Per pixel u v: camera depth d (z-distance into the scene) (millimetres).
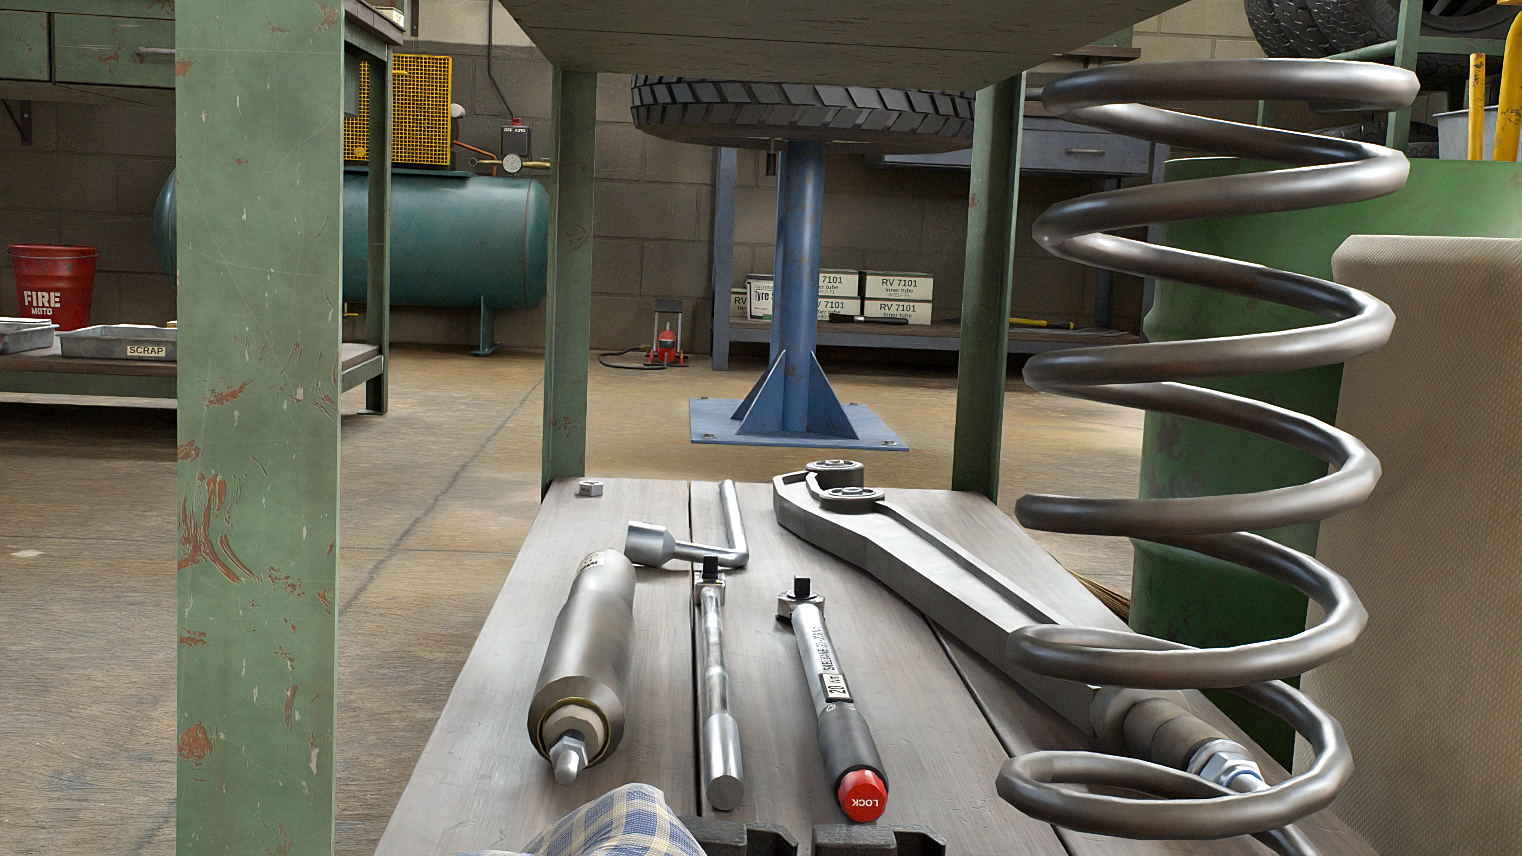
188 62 484
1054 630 719
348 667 1644
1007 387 4914
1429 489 993
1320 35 4420
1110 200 604
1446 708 972
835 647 1215
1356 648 1065
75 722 1441
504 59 5421
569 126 1898
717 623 1200
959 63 1556
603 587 1152
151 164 5405
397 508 2510
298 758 514
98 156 5395
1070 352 624
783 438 3467
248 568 505
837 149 3821
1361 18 4165
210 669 509
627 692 971
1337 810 1090
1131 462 3402
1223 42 5538
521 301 5156
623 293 5547
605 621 1049
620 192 5497
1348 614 636
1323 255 1301
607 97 5453
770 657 1179
